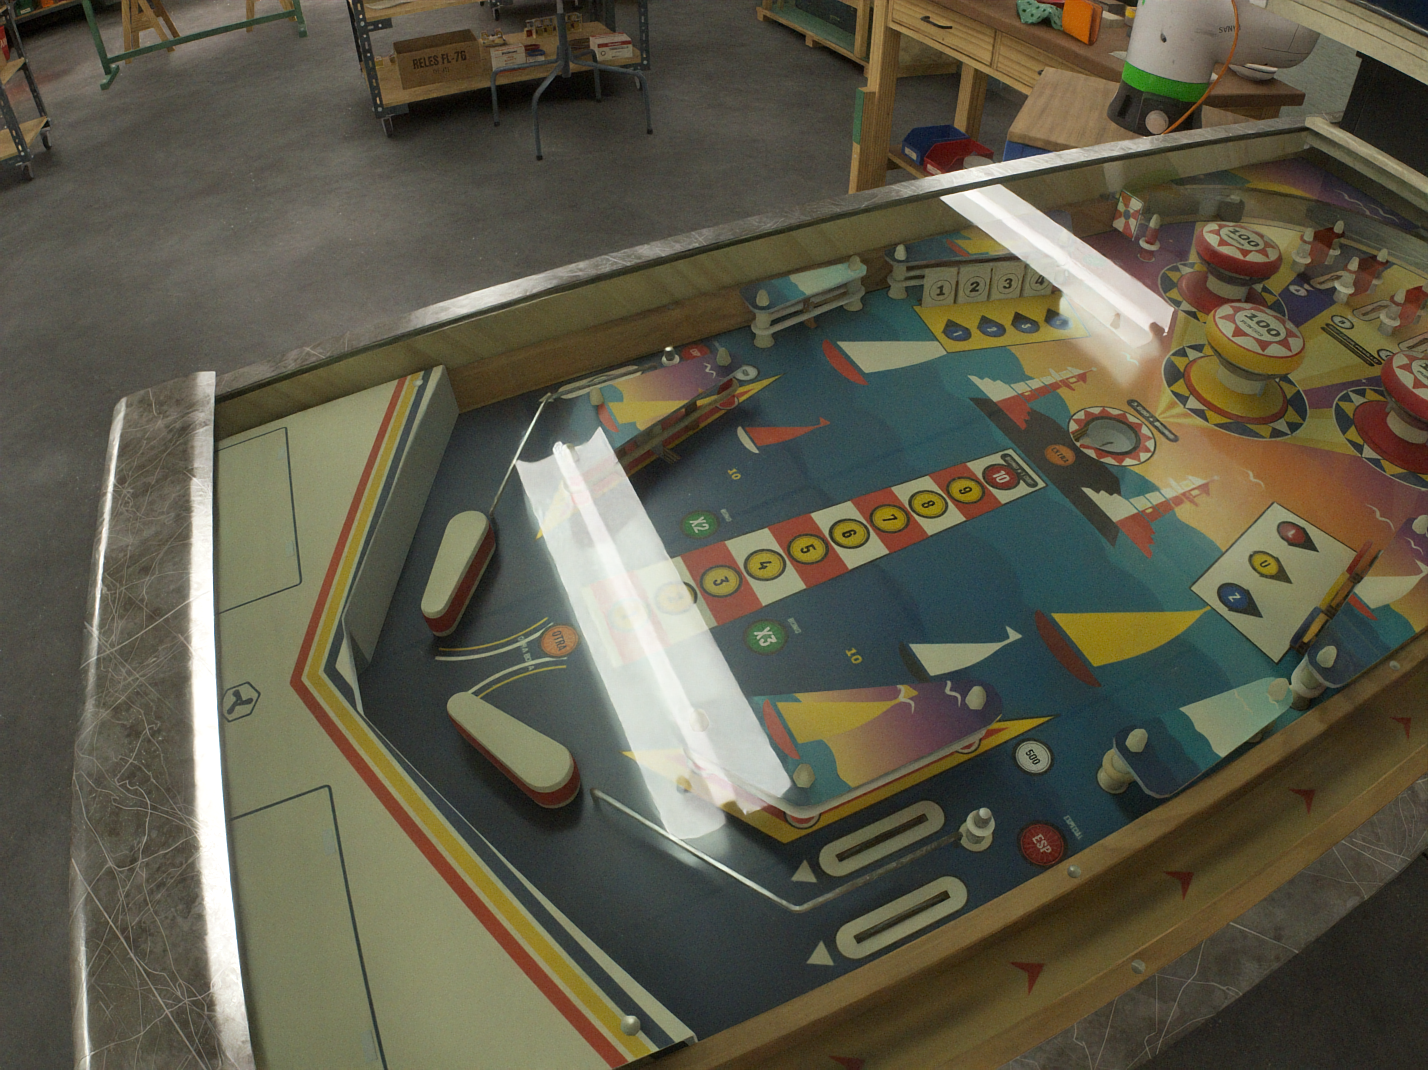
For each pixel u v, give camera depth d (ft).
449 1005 1.002
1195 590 1.512
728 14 14.944
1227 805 1.220
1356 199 2.346
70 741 4.621
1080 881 1.094
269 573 1.502
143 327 7.768
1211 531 1.603
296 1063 0.953
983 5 5.864
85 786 1.105
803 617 1.535
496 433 1.923
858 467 1.777
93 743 1.151
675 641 1.518
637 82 11.648
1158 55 3.681
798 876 1.226
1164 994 0.873
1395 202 2.783
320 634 1.402
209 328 7.677
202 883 1.013
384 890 1.105
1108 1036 0.851
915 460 1.781
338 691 1.324
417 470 1.747
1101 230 2.395
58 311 8.130
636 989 1.008
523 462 1.852
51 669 4.977
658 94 11.674
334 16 16.355
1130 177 2.362
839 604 1.548
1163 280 2.206
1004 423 1.843
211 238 9.033
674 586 1.600
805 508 1.709
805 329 2.112
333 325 7.602
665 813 1.305
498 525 1.732
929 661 1.456
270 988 1.016
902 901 1.189
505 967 1.032
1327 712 1.220
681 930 1.184
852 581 1.581
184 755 1.139
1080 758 1.313
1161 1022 0.853
